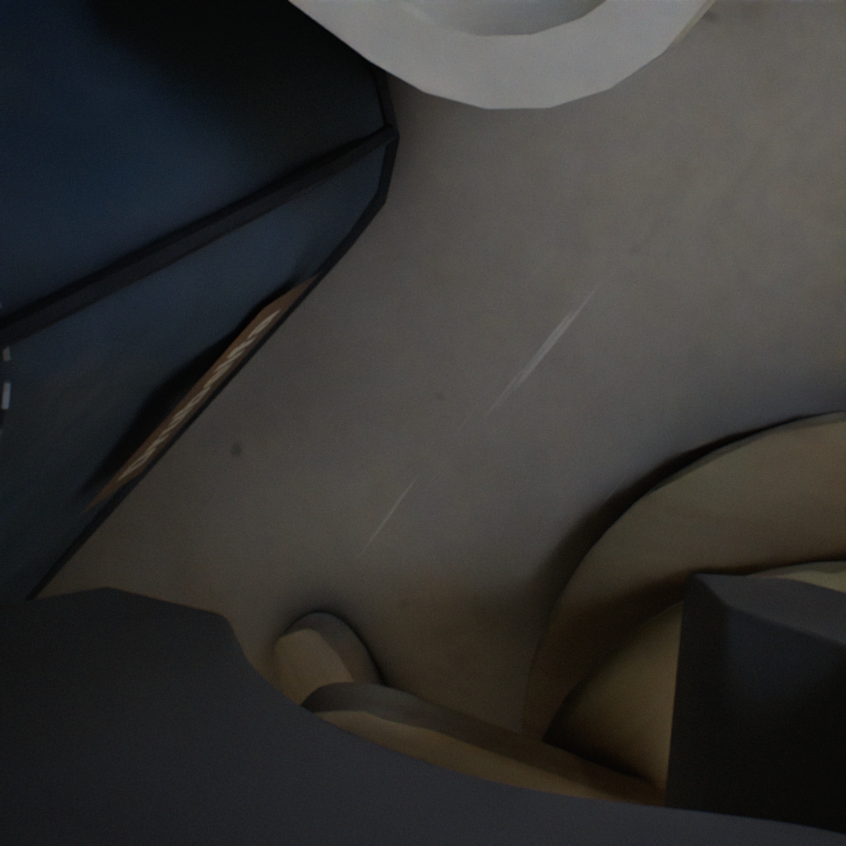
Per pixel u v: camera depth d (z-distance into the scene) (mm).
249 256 251
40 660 159
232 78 253
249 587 330
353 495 315
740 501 272
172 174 236
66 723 140
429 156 291
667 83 272
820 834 129
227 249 245
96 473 286
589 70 176
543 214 286
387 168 288
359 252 301
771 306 275
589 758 266
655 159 276
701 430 286
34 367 216
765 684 179
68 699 146
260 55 259
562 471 297
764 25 263
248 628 333
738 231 274
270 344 313
